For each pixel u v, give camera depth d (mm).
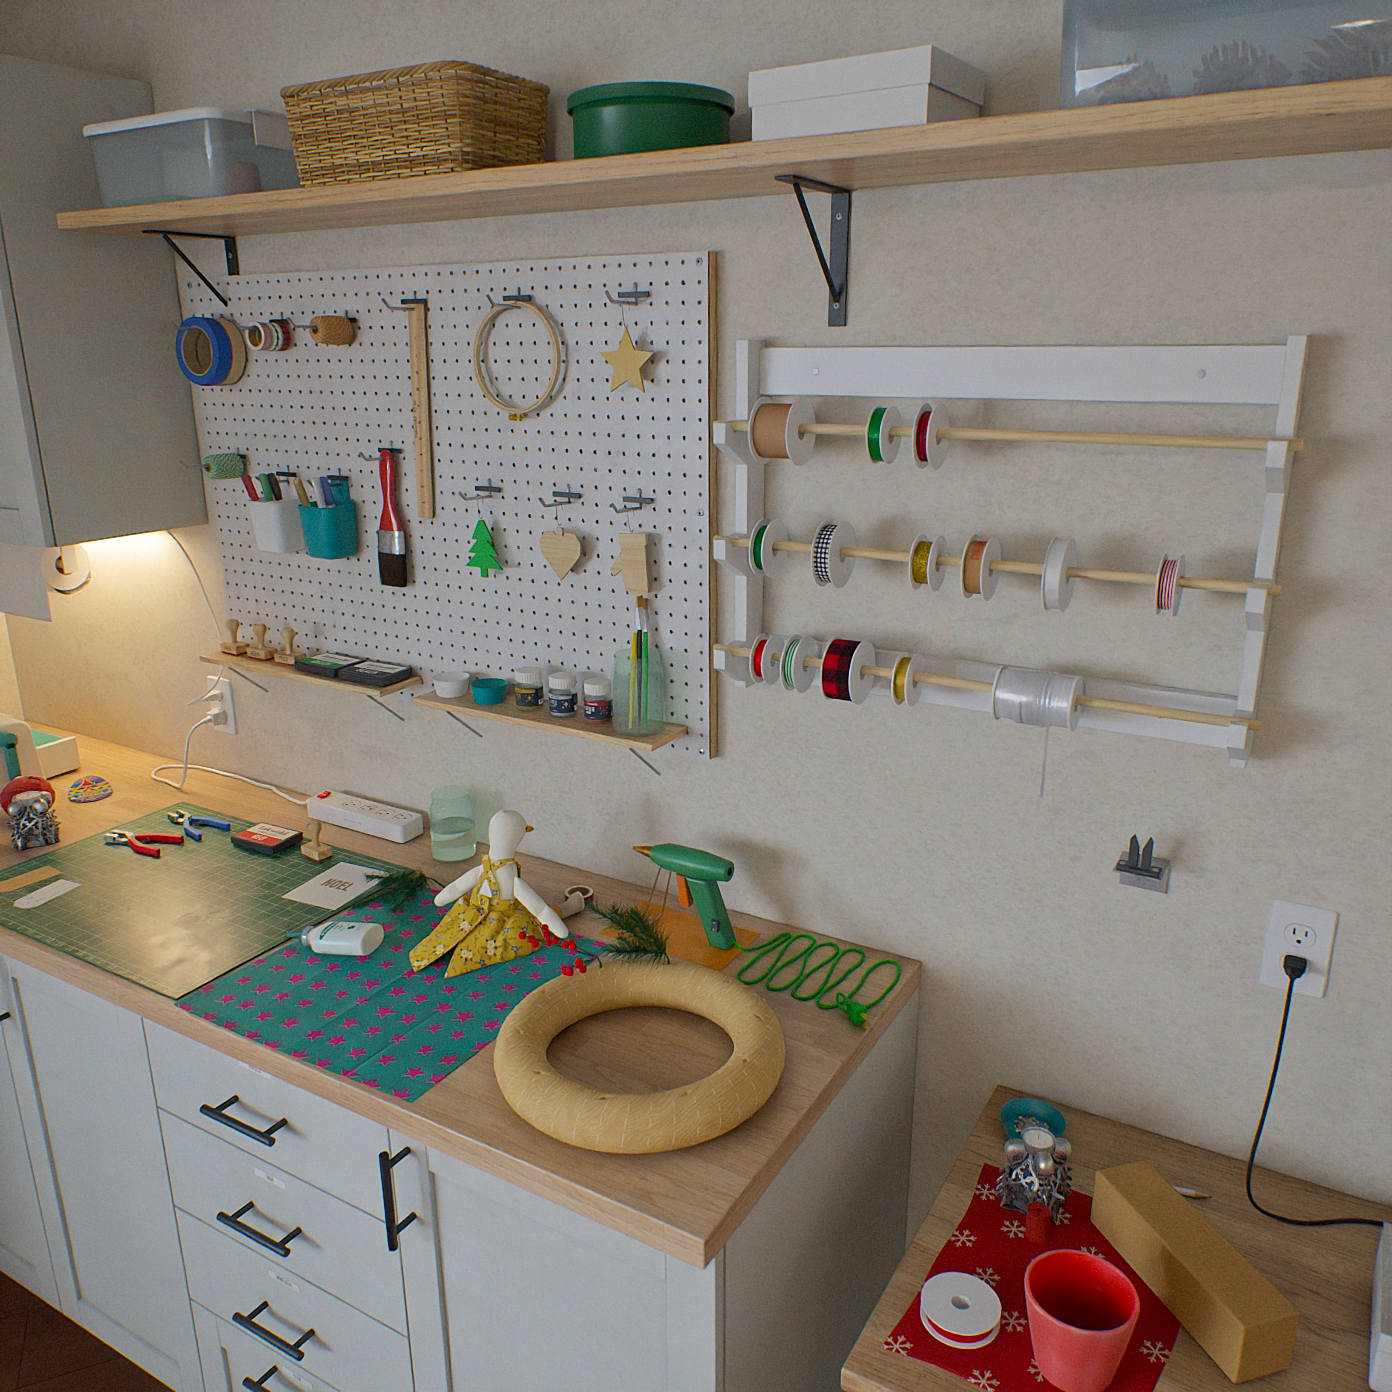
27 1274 2079
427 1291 1443
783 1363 1383
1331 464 1227
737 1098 1270
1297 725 1311
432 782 2071
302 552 2052
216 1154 1624
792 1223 1340
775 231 1477
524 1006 1426
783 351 1492
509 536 1798
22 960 1721
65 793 2276
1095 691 1398
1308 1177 1438
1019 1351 1196
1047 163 1211
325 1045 1451
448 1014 1516
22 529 1963
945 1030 1653
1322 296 1193
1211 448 1283
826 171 1257
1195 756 1377
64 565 2222
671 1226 1152
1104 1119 1551
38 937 1717
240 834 2029
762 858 1741
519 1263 1346
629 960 1530
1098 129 1044
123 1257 1878
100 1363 2064
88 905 1814
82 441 1967
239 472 2055
